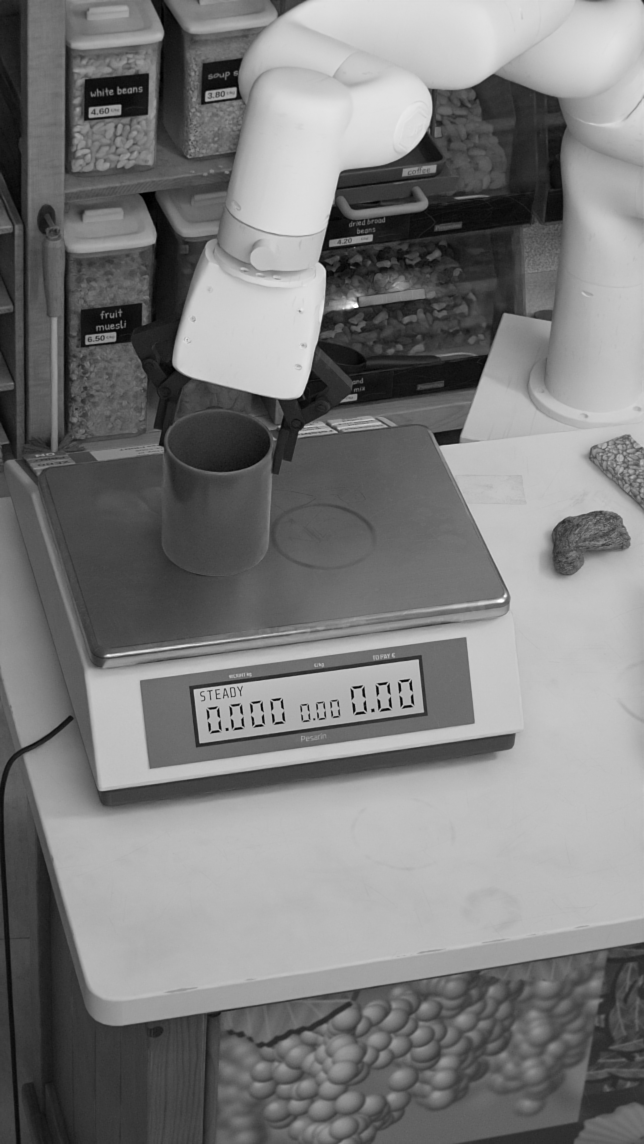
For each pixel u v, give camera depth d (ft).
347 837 7.242
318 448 7.722
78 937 6.933
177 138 11.397
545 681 7.727
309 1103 7.502
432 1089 7.594
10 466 8.005
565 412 9.319
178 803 7.303
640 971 7.508
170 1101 7.271
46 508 7.506
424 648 7.308
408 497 7.582
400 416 12.295
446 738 7.340
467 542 7.452
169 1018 6.878
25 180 11.028
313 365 7.137
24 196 11.092
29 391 11.612
